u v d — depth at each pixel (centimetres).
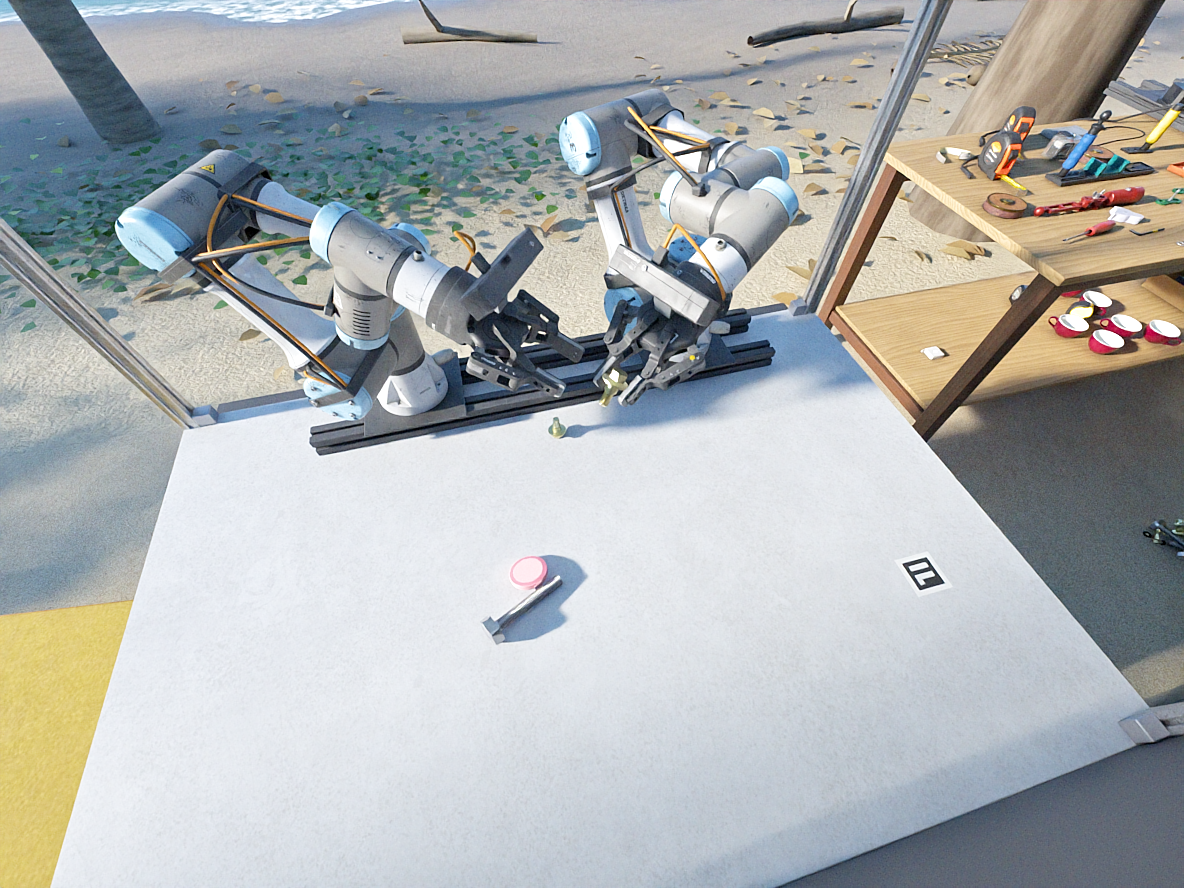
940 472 85.4
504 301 51.7
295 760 59.7
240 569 74.4
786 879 53.2
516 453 87.7
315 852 54.4
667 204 60.7
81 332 71.9
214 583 73.1
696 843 55.0
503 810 56.8
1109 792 46.9
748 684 64.9
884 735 61.4
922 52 72.8
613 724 62.1
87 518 165.4
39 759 95.1
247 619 69.9
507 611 70.7
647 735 61.4
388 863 53.9
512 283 46.9
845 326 195.4
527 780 58.5
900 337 188.4
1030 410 195.7
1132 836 35.6
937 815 56.6
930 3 68.9
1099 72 213.0
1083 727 61.9
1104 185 140.3
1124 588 151.5
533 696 64.0
